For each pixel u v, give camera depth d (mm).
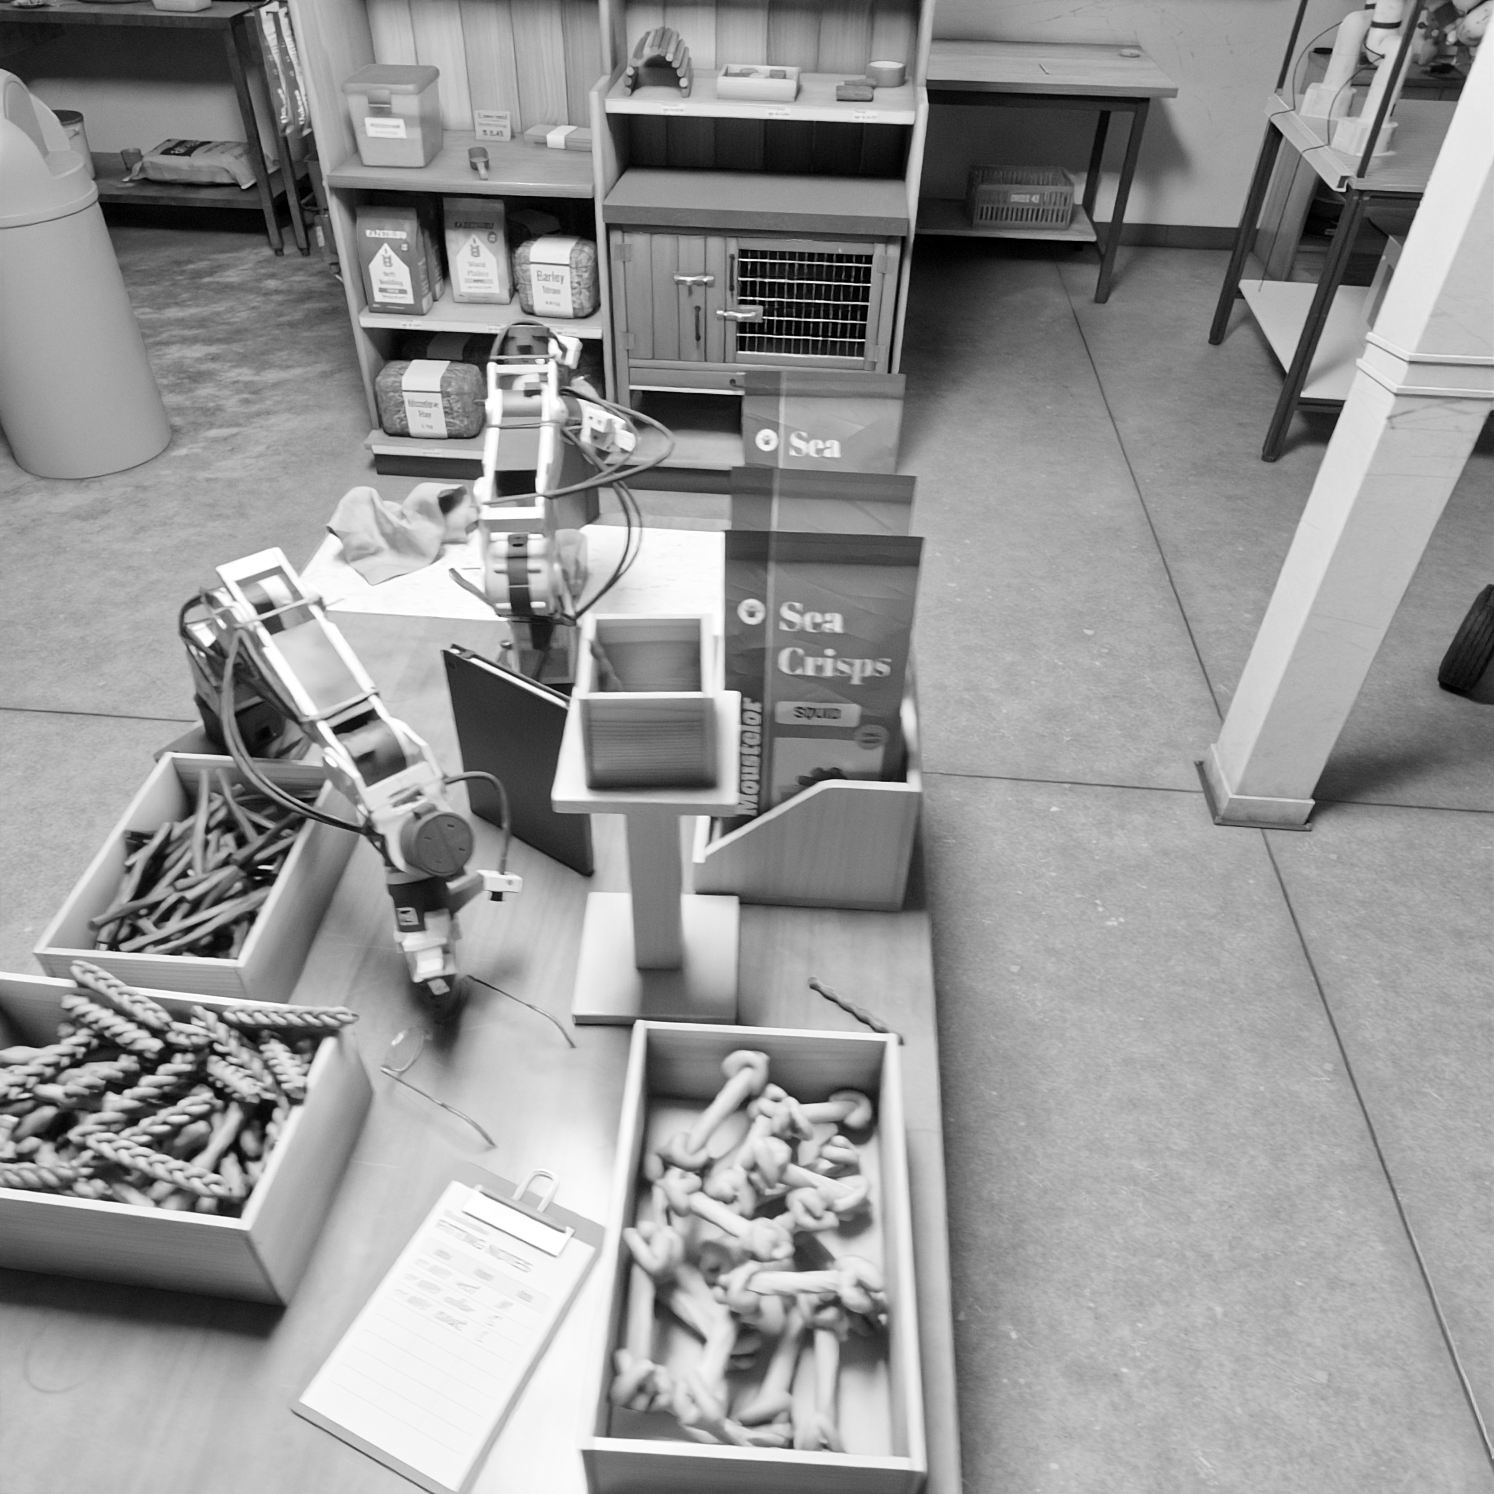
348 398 4004
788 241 3031
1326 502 2091
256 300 4682
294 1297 999
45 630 2946
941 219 5003
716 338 3214
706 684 974
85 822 2431
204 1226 910
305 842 1253
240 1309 991
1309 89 3684
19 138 3016
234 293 4737
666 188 3138
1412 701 2812
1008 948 2214
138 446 3592
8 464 3607
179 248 5139
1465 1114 1958
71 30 5172
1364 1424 1592
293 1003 1231
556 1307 992
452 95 3373
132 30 5151
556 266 3222
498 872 1210
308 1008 1042
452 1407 932
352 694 1155
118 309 3406
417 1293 1000
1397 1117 1952
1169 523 3442
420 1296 998
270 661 1145
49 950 1134
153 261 5008
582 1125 1127
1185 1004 2121
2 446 3697
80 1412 928
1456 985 2164
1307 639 2183
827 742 1210
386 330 3555
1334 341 3913
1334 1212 1823
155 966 1132
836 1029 1216
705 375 3286
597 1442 810
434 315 3338
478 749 1358
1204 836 2451
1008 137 5122
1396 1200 1840
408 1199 1068
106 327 3374
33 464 3528
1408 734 2717
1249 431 3918
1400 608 3118
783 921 1327
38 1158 1001
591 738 987
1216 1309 1707
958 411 4001
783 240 3030
